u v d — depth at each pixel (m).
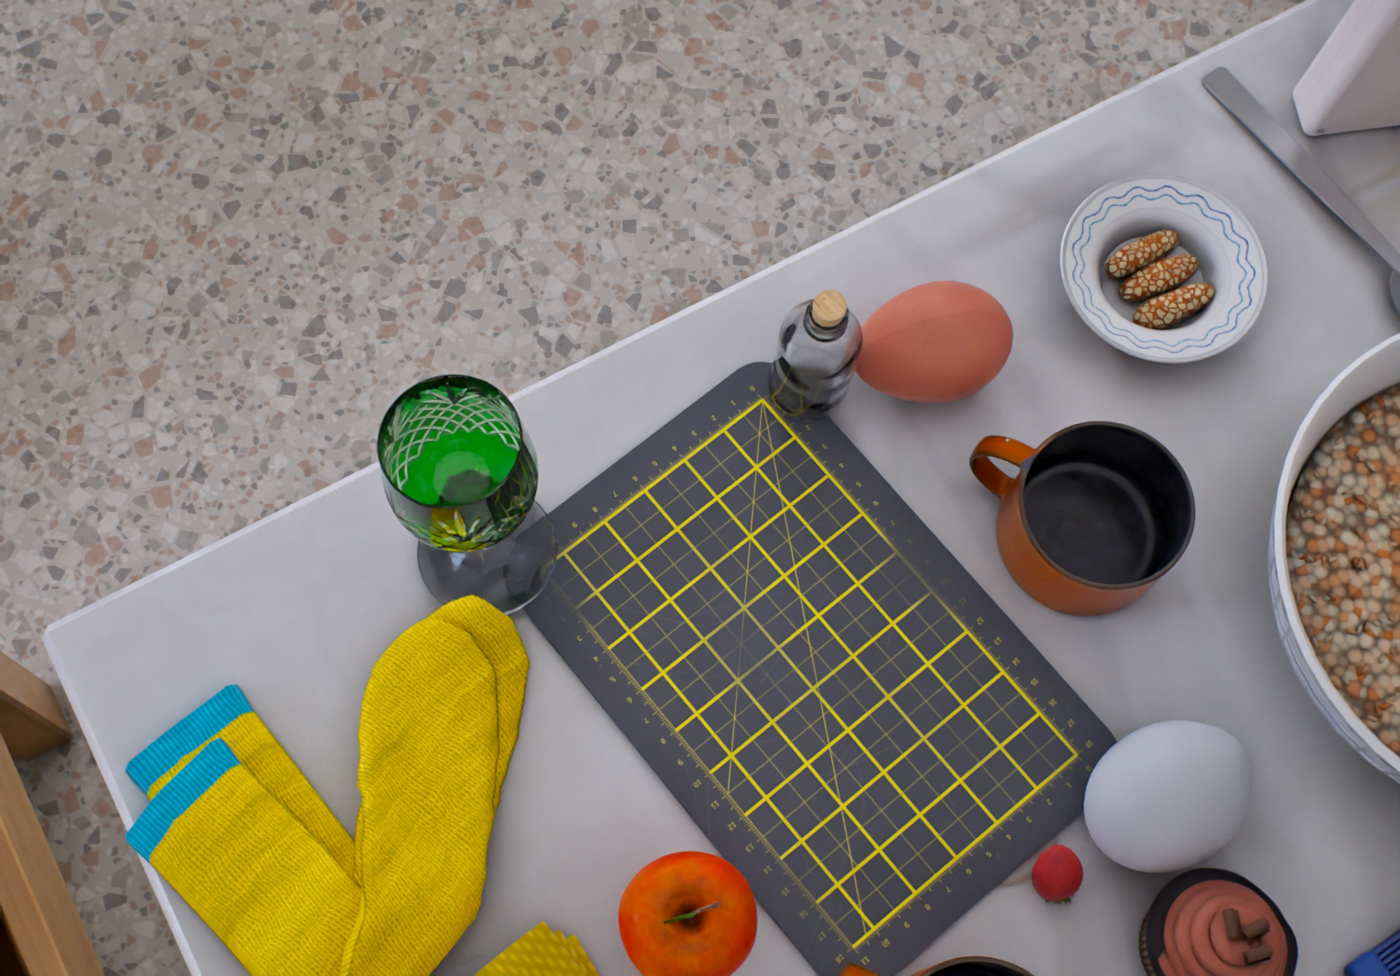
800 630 0.850
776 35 1.874
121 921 1.591
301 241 1.799
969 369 0.844
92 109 1.846
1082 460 0.873
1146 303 0.890
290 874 0.798
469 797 0.811
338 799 0.828
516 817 0.826
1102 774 0.790
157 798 0.813
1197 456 0.881
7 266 1.790
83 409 1.743
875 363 0.853
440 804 0.808
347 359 1.759
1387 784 0.831
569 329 1.770
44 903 1.293
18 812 1.350
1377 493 0.816
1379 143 0.935
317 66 1.862
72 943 1.314
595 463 0.879
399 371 1.756
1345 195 0.918
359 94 1.852
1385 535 0.810
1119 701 0.843
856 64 1.864
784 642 0.848
